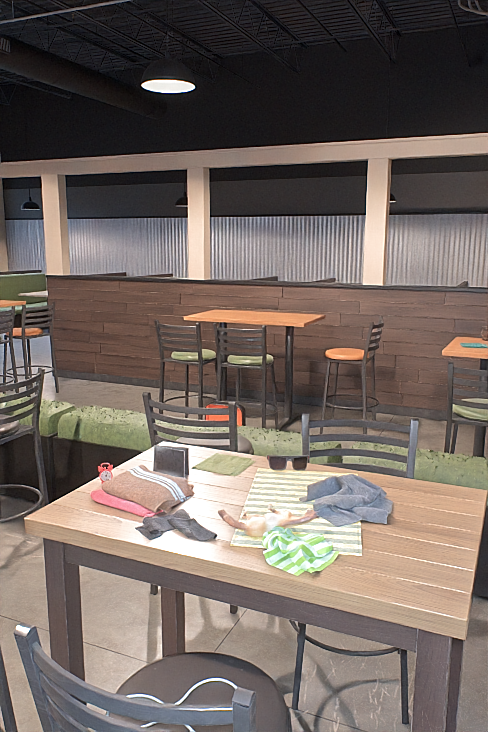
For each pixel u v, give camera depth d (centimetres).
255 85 1048.1
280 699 138.7
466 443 552.9
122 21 904.6
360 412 651.7
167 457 192.1
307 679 254.6
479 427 444.7
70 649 170.8
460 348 424.4
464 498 176.6
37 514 165.4
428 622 123.2
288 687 250.0
